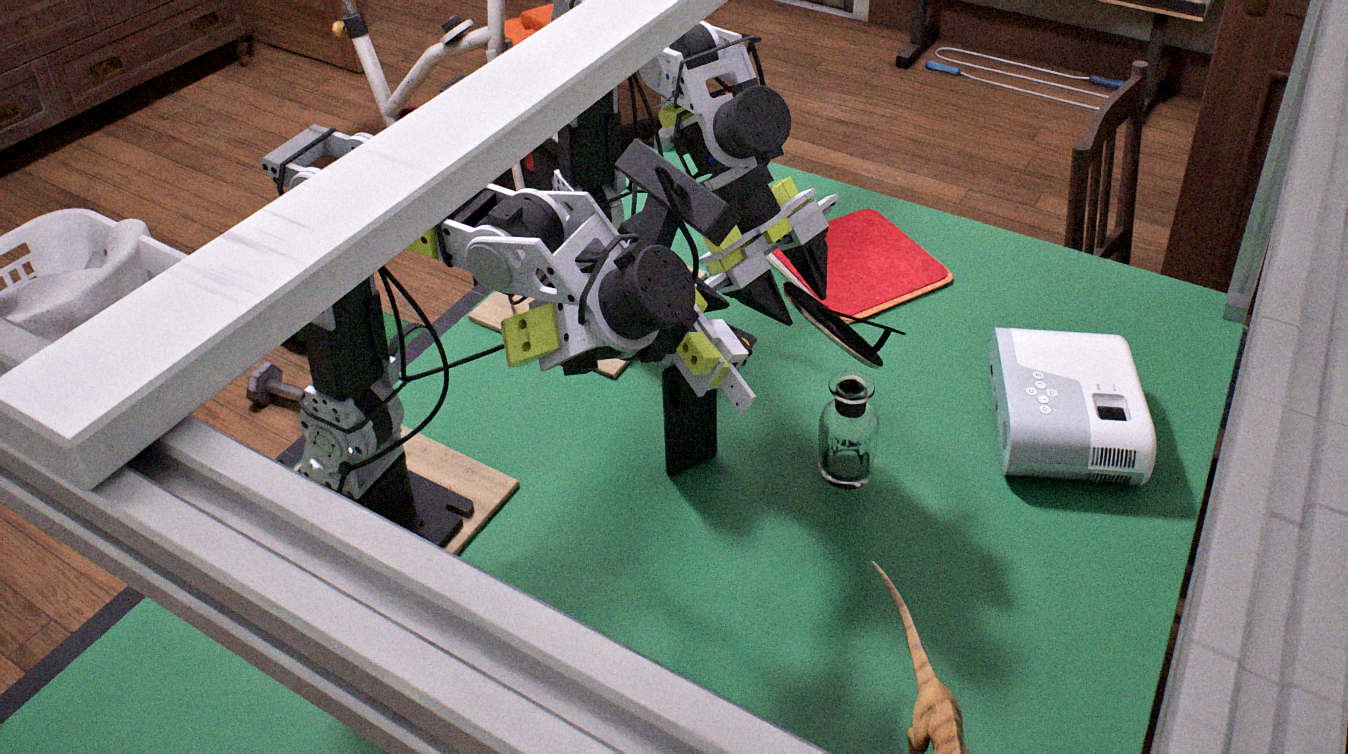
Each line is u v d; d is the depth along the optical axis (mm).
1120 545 1202
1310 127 392
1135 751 1012
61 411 259
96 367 272
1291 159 392
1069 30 3875
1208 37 3645
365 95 3840
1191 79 3731
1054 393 1271
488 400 1398
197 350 277
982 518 1235
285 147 984
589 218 902
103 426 257
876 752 1014
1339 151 391
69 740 1033
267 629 239
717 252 1093
